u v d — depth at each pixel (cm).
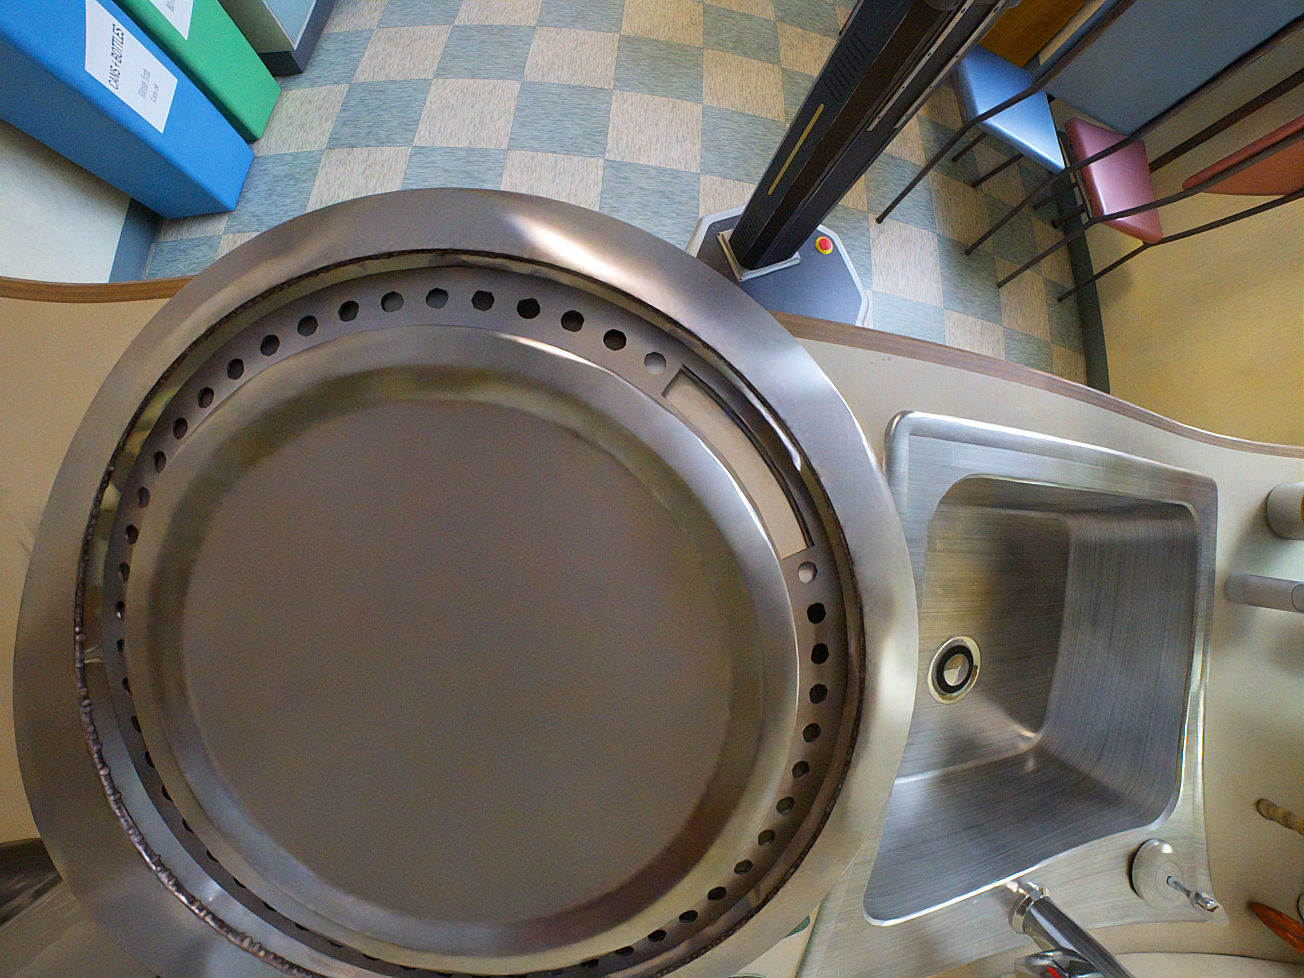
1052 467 26.7
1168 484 29.4
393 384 10.8
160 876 9.0
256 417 10.0
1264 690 31.6
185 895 9.1
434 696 11.1
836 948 23.9
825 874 11.5
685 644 12.0
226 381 10.7
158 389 9.8
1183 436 30.4
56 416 18.7
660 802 11.8
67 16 57.6
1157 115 62.6
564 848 11.4
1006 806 35.8
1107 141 88.3
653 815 11.8
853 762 11.7
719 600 12.0
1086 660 42.4
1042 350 134.8
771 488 12.8
